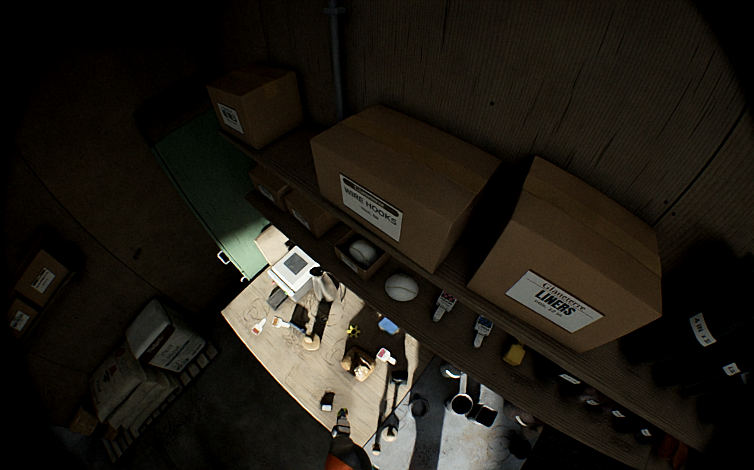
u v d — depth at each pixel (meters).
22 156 0.406
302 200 0.990
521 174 0.495
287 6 0.538
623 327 0.289
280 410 1.729
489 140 0.496
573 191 0.364
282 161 0.719
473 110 0.473
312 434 1.635
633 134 0.282
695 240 0.265
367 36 0.491
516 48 0.333
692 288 0.301
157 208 1.369
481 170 0.455
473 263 0.532
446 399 1.142
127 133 0.962
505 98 0.412
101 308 1.159
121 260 1.237
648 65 0.200
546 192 0.357
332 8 0.428
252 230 1.371
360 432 1.048
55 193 0.668
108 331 1.250
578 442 0.953
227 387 1.784
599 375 0.369
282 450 1.523
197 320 2.051
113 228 1.111
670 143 0.237
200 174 0.927
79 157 0.745
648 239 0.309
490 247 0.407
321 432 1.651
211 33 0.856
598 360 0.388
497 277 0.416
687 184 0.242
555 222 0.321
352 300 1.485
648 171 0.293
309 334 1.270
